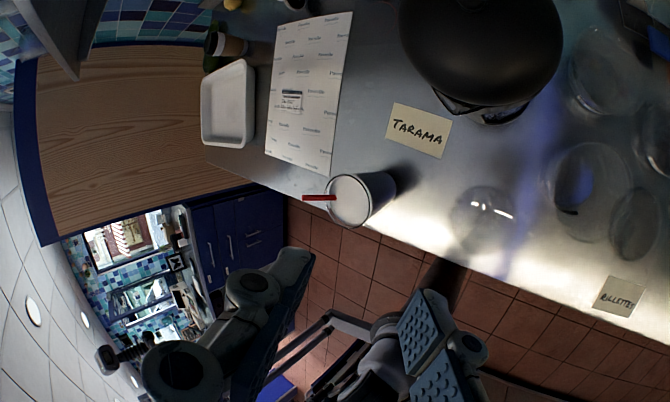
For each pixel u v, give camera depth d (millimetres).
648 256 96
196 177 1240
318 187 449
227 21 524
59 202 618
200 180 1266
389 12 266
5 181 625
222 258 1508
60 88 474
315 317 2160
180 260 1645
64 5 96
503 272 262
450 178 288
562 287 202
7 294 435
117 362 304
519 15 61
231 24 514
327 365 2302
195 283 1528
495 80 87
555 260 207
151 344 396
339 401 291
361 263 1609
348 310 1823
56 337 930
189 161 1174
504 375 1019
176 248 1485
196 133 1154
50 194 568
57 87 458
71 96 538
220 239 1456
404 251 1365
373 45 301
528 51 68
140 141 913
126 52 677
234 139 600
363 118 350
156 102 911
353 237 1599
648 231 97
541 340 847
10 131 653
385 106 321
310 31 361
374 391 283
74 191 680
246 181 1537
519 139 215
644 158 93
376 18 282
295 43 391
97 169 762
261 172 561
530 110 195
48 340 771
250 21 460
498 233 259
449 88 109
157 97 905
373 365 334
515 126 214
